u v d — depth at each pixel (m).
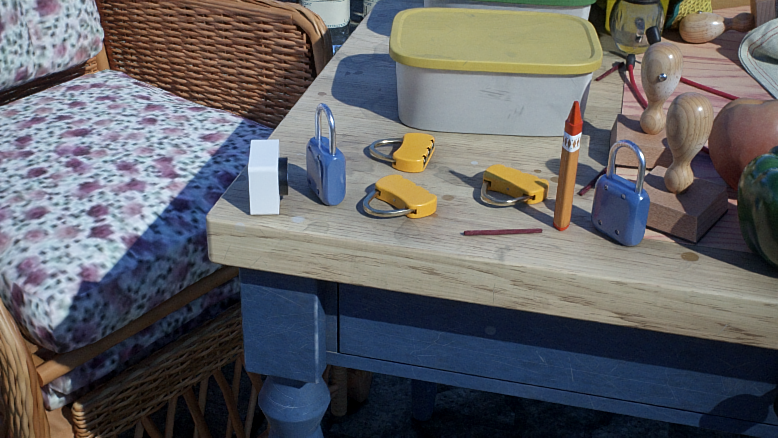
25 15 1.570
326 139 0.769
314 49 1.486
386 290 0.786
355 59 1.027
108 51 1.804
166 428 1.357
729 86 0.986
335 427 1.682
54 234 1.212
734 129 0.756
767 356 0.735
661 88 0.806
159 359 1.286
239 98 1.624
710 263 0.708
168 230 1.252
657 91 0.809
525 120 0.870
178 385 1.328
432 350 0.804
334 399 1.666
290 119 0.899
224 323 1.361
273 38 1.530
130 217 1.249
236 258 0.757
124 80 1.637
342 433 1.674
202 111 1.526
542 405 1.742
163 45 1.695
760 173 0.678
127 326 1.219
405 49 0.863
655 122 0.826
